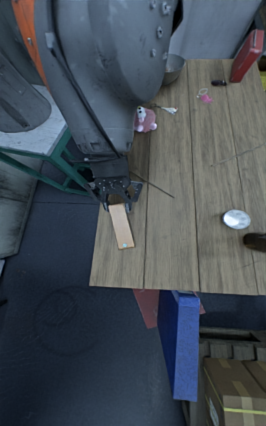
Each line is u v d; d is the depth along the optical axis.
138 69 0.115
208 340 0.777
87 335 0.891
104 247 0.343
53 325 0.911
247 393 0.580
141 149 0.417
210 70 0.499
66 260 1.019
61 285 0.974
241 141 0.415
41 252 1.039
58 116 0.425
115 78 0.118
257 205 0.361
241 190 0.375
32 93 0.369
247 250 0.332
